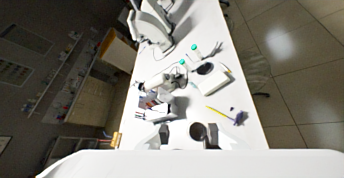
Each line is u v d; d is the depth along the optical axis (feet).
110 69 12.055
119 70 12.703
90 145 8.847
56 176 0.225
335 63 2.669
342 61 2.611
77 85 9.353
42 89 8.581
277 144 2.769
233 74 1.634
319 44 2.976
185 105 1.979
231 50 1.808
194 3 3.153
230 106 1.491
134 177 0.205
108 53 7.876
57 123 8.721
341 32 2.801
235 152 0.230
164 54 3.025
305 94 2.790
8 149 6.784
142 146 0.312
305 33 3.259
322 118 2.482
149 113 2.133
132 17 2.357
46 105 8.528
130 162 0.237
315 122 2.523
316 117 2.541
